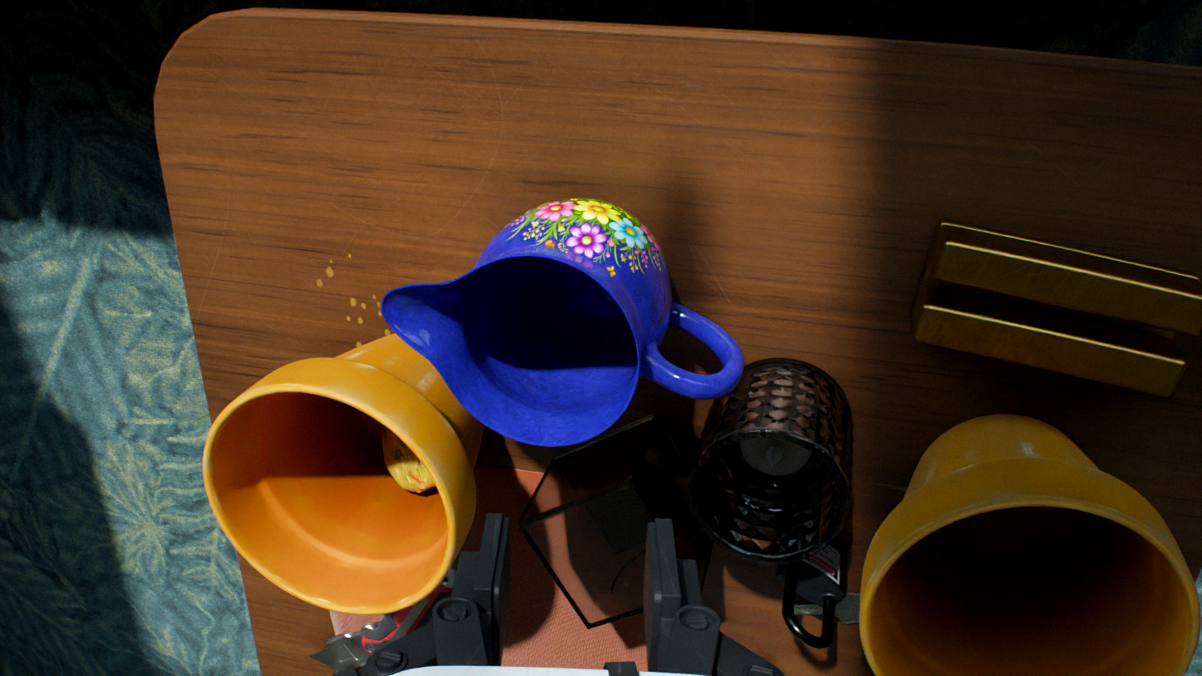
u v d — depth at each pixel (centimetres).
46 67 140.8
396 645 25.2
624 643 66.1
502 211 53.2
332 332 60.1
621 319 53.7
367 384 47.5
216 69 53.6
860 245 48.9
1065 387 49.5
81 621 203.4
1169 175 43.4
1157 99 42.0
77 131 144.8
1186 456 49.5
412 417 47.4
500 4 119.5
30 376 172.4
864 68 44.9
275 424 54.4
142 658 203.7
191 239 59.6
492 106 50.5
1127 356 44.4
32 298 163.3
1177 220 44.2
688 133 48.5
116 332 161.9
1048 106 43.5
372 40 50.5
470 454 53.4
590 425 45.3
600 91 48.6
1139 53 103.2
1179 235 44.5
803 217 48.9
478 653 24.1
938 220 47.3
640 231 46.2
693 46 46.4
